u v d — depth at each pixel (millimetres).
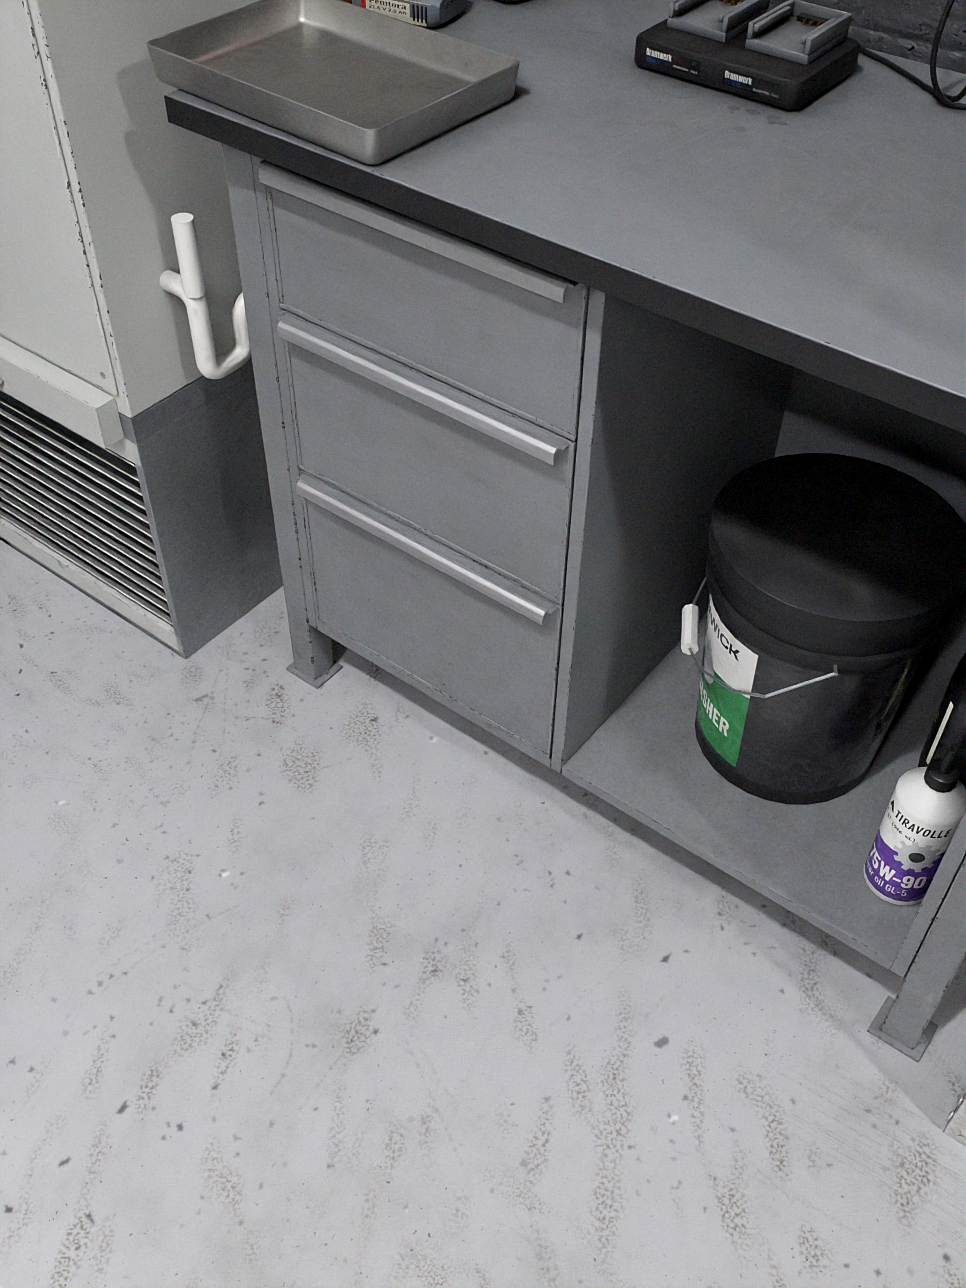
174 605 1896
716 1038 1544
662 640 1754
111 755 1843
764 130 1275
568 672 1524
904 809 1405
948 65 1441
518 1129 1460
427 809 1782
